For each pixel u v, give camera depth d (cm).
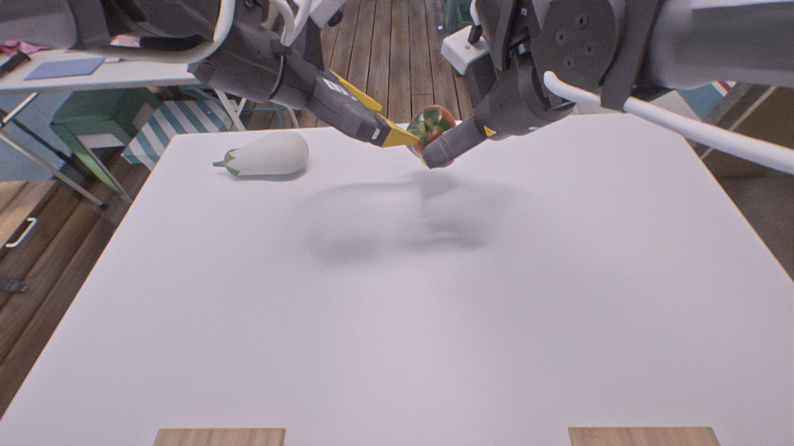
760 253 44.4
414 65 221.7
